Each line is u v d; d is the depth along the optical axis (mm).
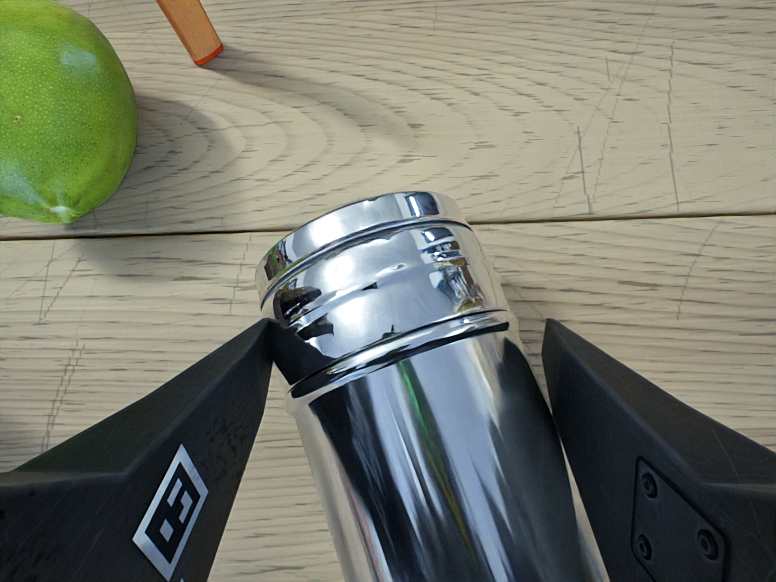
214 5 205
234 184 185
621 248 167
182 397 92
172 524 85
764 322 158
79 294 179
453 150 181
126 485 74
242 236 180
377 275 110
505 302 124
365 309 108
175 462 85
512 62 187
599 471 97
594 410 98
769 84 177
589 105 180
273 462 160
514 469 102
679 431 80
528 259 169
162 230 183
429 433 102
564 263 168
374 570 103
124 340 174
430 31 193
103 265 181
